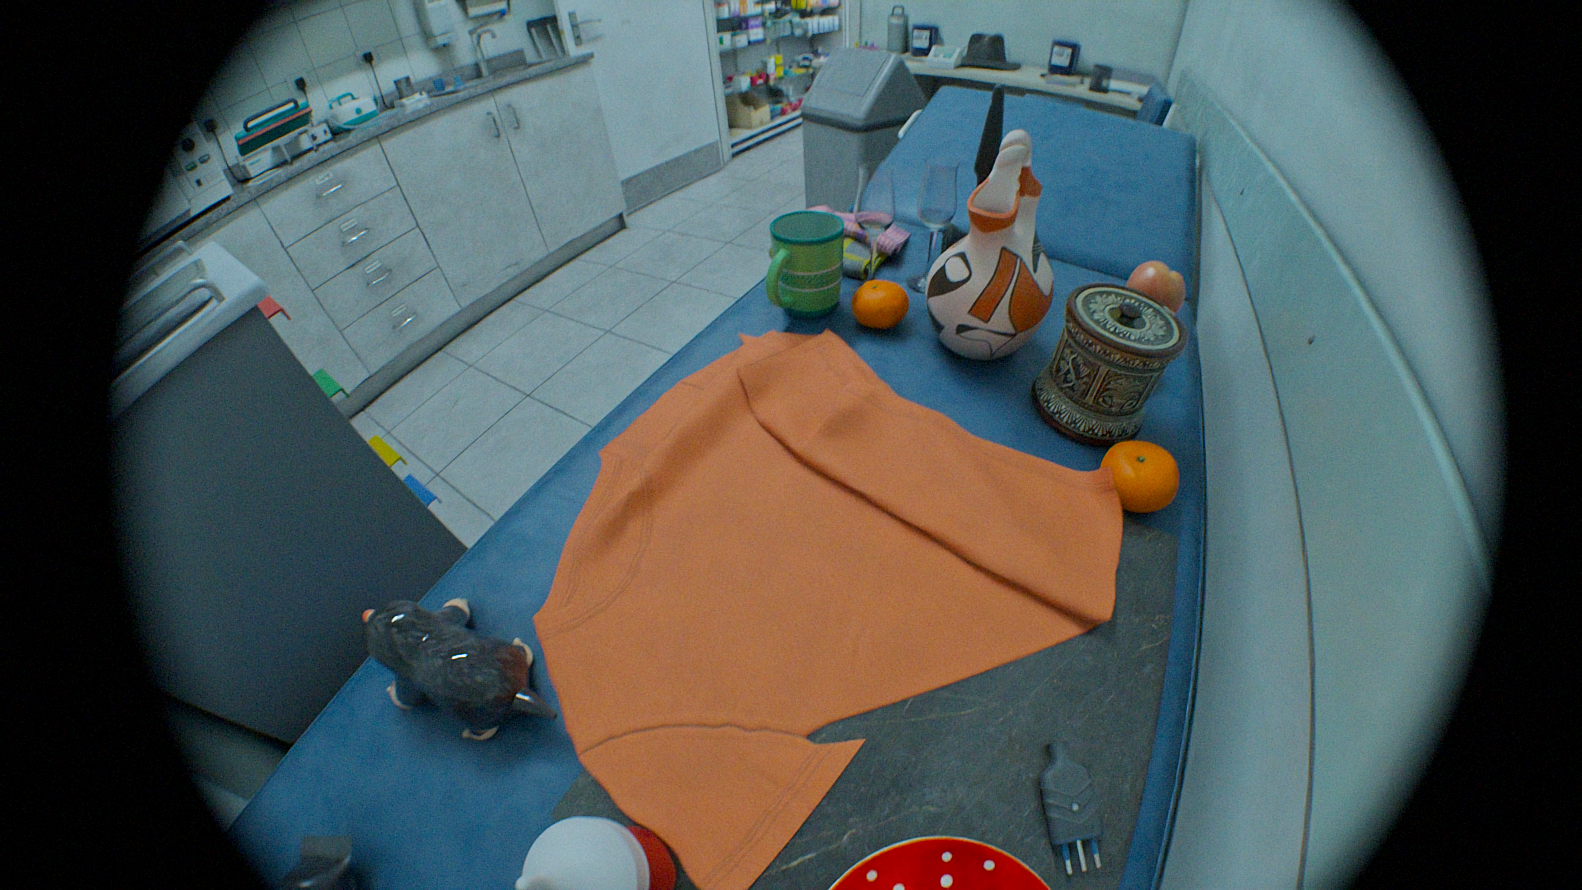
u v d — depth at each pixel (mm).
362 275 1430
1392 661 152
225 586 431
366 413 1613
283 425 467
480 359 1784
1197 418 490
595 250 2356
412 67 1591
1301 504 276
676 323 1854
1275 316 391
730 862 248
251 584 463
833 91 1595
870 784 278
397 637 274
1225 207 616
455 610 333
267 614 489
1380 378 220
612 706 314
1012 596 356
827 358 548
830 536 399
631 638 350
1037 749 284
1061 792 252
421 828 252
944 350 567
